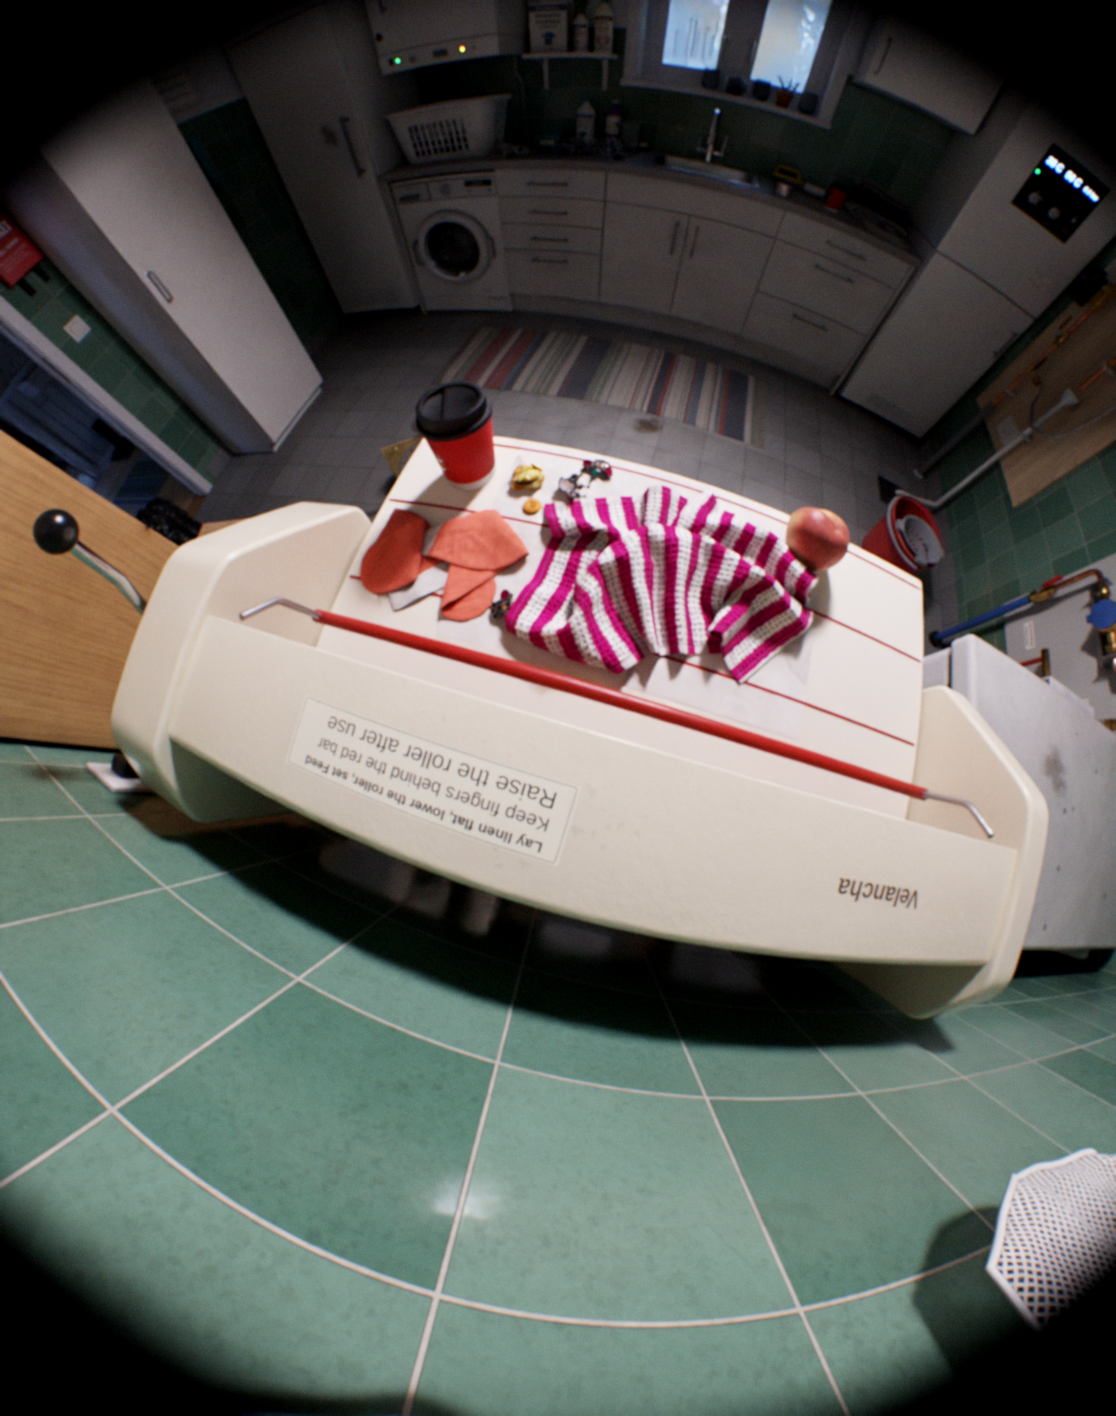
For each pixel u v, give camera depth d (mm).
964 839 225
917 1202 76
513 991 292
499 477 453
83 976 95
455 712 241
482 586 425
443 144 709
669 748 401
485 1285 55
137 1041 88
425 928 358
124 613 335
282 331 1101
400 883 450
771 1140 145
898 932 215
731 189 731
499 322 1648
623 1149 138
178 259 509
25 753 213
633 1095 187
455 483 438
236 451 1505
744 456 1472
